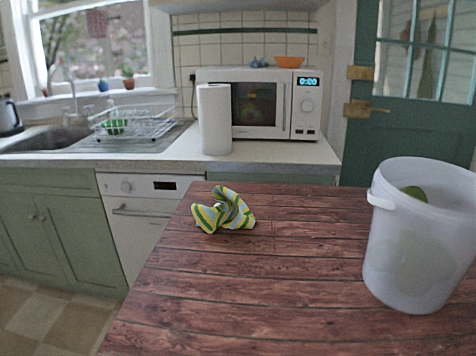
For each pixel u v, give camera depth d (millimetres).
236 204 598
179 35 1280
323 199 720
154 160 923
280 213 664
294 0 922
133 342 354
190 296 437
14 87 1470
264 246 553
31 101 1474
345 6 1122
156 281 467
